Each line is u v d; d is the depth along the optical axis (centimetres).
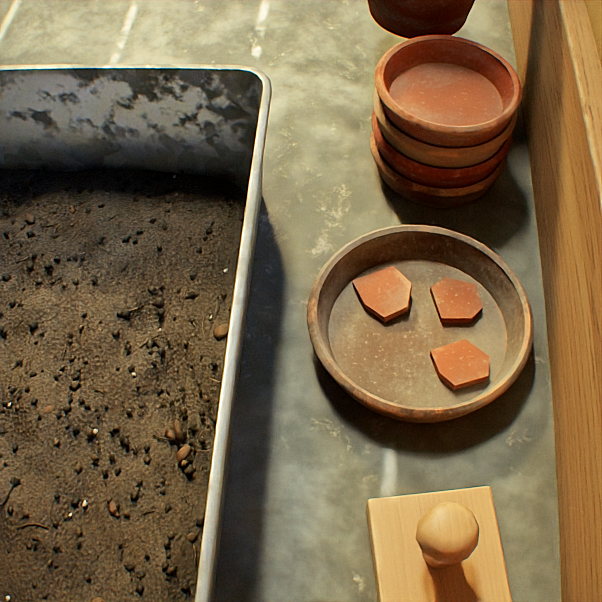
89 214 56.9
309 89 66.1
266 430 49.7
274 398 50.9
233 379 40.4
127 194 58.5
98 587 43.1
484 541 44.1
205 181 59.5
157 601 42.3
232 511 46.9
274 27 70.7
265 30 70.4
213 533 36.0
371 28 70.5
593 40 50.1
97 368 50.8
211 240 55.6
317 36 69.9
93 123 56.9
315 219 58.6
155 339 52.1
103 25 71.4
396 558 43.7
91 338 51.5
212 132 57.1
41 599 42.0
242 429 49.8
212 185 59.3
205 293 53.4
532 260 56.6
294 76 67.0
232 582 44.6
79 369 50.6
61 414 48.4
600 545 37.9
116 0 73.5
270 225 58.3
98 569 43.6
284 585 44.5
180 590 42.9
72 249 54.7
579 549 41.3
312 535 46.1
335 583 44.5
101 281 54.0
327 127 63.7
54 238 55.8
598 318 41.8
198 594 34.5
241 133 57.0
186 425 48.9
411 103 55.9
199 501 46.1
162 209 57.1
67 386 50.1
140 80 53.8
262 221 58.5
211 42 69.6
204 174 60.3
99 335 51.6
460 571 43.2
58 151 59.2
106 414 49.0
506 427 49.7
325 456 48.8
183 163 59.6
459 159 54.2
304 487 47.7
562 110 51.5
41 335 51.6
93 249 55.1
